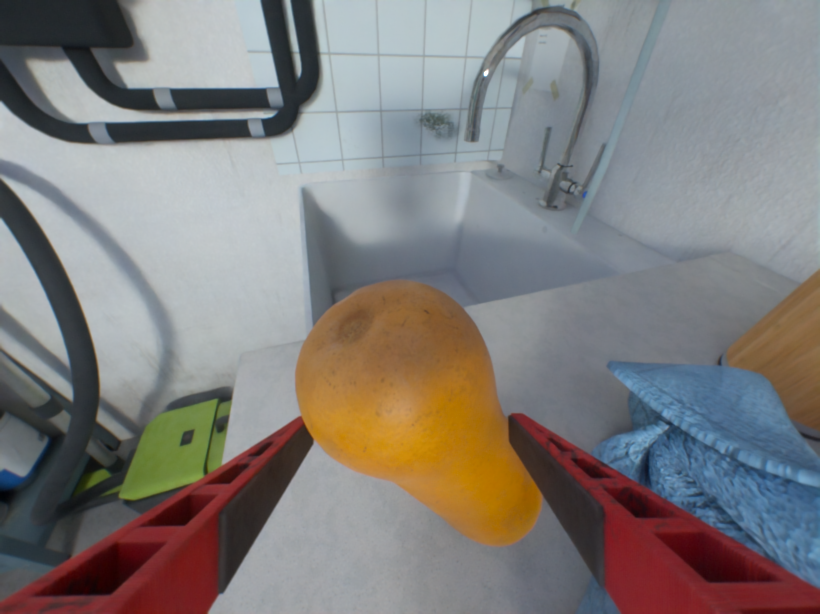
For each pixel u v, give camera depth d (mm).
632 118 492
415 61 640
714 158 401
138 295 770
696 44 398
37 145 547
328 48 583
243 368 236
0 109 507
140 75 533
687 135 425
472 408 72
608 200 558
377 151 727
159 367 924
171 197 661
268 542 153
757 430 133
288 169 691
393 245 858
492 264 751
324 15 553
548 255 563
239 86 583
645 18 449
